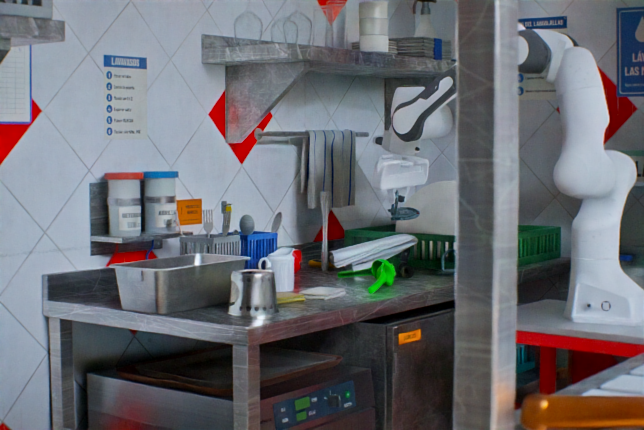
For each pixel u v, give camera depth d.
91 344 2.706
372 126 3.659
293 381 2.527
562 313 2.605
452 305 3.022
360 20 3.269
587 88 2.496
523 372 3.421
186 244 2.749
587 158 2.440
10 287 2.500
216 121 3.046
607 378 0.856
